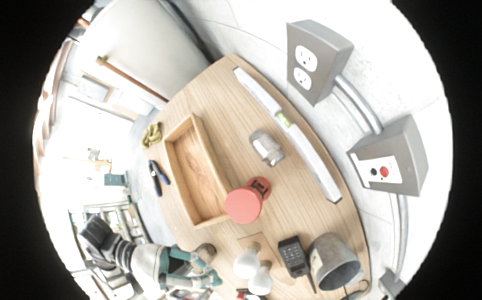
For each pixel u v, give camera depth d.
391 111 0.055
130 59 0.236
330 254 0.140
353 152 0.120
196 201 0.323
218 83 0.378
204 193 0.319
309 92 0.147
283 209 0.266
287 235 0.250
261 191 0.193
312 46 0.078
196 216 0.300
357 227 0.189
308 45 0.082
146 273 0.069
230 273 0.266
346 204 0.217
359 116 0.116
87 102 0.823
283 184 0.276
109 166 2.339
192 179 0.336
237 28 0.228
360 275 0.079
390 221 0.079
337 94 0.137
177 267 0.527
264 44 0.209
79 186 0.683
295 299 0.177
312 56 0.089
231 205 0.144
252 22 0.162
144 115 1.828
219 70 0.390
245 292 0.217
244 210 0.139
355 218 0.199
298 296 0.179
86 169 1.511
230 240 0.288
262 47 0.227
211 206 0.308
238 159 0.317
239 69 0.301
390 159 0.055
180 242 0.333
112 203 1.355
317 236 0.226
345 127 0.162
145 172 1.695
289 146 0.285
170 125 0.415
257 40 0.215
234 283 0.254
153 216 1.523
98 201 1.033
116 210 1.222
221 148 0.335
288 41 0.101
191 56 0.471
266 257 0.248
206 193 0.317
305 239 0.234
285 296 0.194
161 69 0.383
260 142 0.255
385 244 0.079
